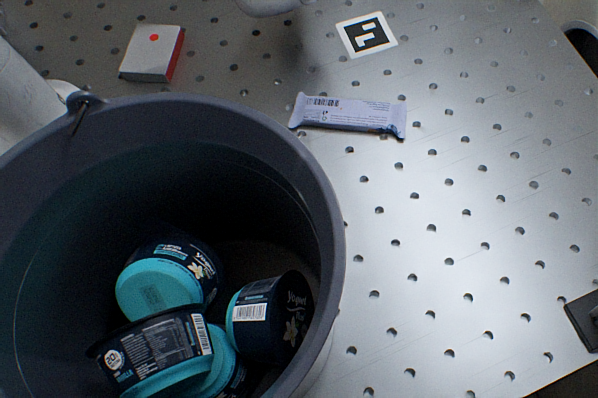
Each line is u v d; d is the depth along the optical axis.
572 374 1.409
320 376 0.554
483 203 0.644
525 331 0.579
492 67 0.734
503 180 0.658
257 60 0.730
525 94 0.715
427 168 0.663
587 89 0.724
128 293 0.476
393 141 0.679
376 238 0.622
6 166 0.396
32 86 0.535
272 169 0.444
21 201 0.411
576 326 0.575
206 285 0.509
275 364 0.503
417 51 0.743
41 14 0.757
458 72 0.729
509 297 0.595
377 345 0.569
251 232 0.603
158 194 0.506
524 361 0.565
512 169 0.665
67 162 0.425
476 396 0.549
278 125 0.413
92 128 0.422
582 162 0.672
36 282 0.436
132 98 0.421
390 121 0.674
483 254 0.616
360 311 0.585
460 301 0.592
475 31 0.761
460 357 0.566
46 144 0.409
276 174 0.447
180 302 0.486
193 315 0.449
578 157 0.675
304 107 0.682
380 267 0.607
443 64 0.734
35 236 0.429
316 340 0.344
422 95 0.711
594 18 1.119
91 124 0.419
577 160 0.673
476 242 0.622
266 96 0.705
